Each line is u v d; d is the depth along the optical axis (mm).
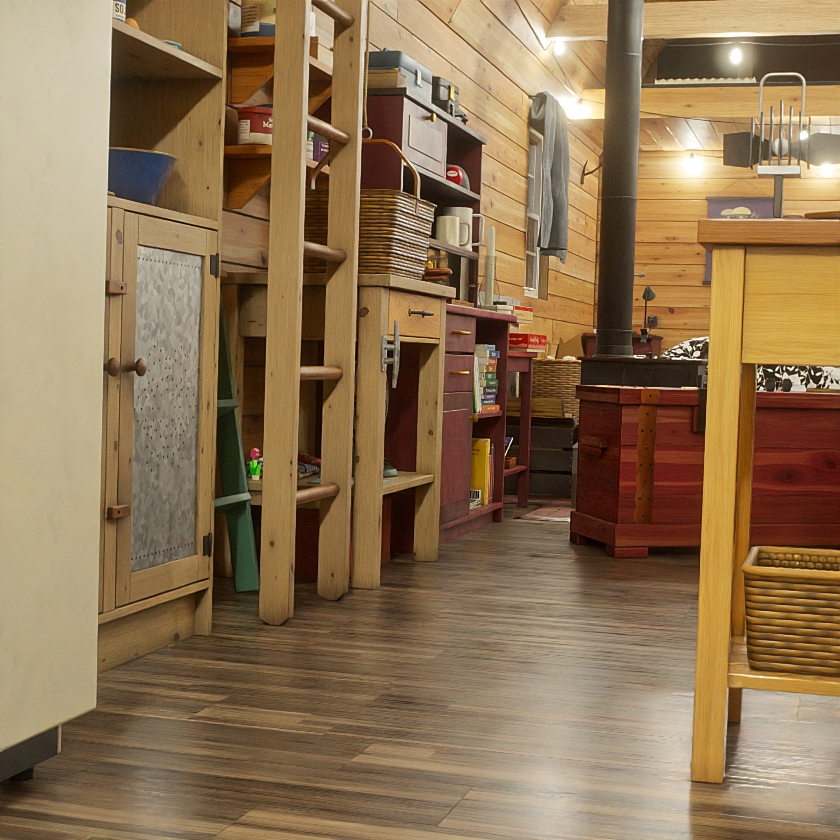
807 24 6797
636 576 4101
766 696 2646
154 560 2806
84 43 1894
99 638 2655
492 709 2486
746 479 2422
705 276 9392
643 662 2918
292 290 3147
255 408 4160
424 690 2613
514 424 6480
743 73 9253
